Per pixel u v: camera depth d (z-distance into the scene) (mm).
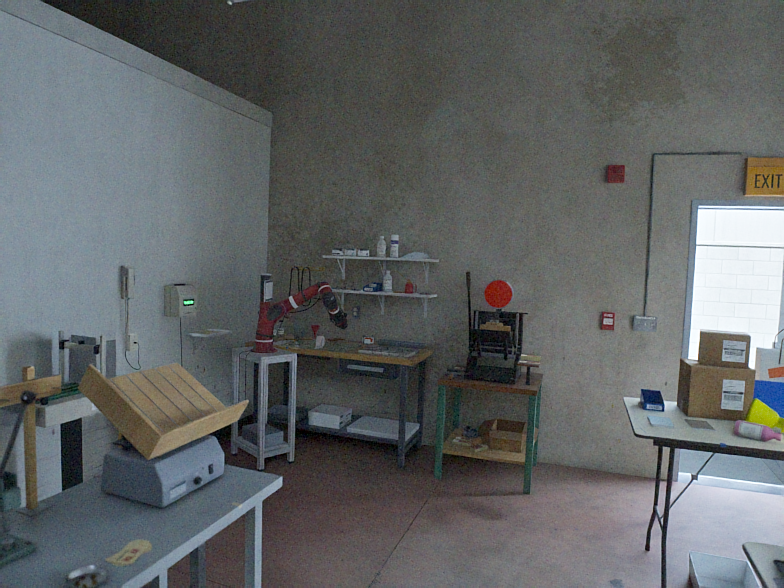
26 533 1489
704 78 3882
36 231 2955
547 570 2811
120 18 5763
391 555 2919
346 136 4889
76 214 3197
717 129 3869
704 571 2758
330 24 4900
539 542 3105
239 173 4730
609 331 4189
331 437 4847
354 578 2688
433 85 4593
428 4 4578
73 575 1294
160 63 3734
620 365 4170
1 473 1360
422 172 4658
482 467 4257
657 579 2734
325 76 4938
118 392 1633
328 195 4974
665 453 4079
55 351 3111
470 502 3617
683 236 3980
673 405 2940
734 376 2645
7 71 2729
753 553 1378
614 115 4110
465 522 3330
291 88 5064
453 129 4550
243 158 4772
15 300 2860
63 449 2884
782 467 4262
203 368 4413
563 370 4320
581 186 4217
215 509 1713
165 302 3935
